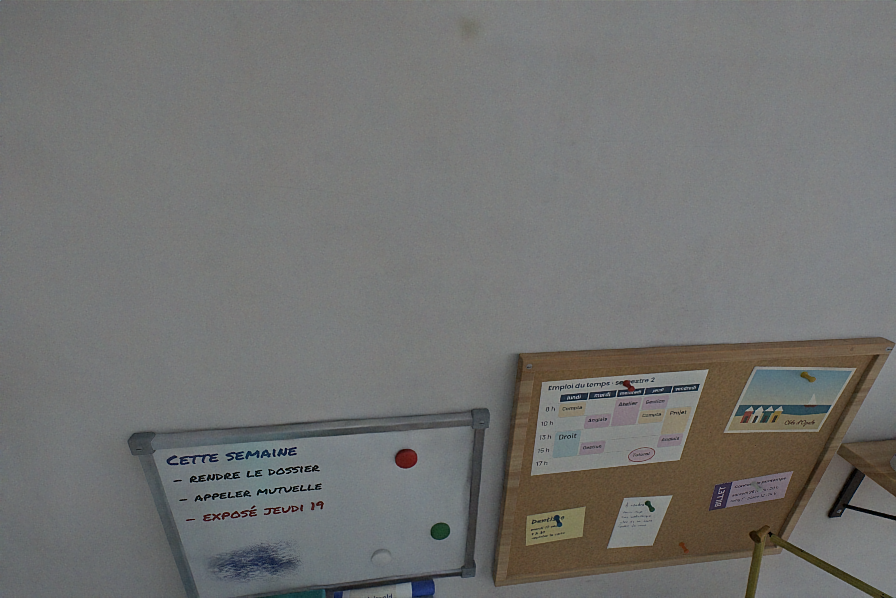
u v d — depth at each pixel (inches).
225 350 16.25
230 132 13.18
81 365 15.70
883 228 18.11
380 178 14.38
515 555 23.22
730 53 14.28
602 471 21.36
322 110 13.28
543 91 13.95
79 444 17.08
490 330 17.54
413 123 13.80
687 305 18.40
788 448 22.56
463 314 17.05
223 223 14.29
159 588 21.11
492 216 15.49
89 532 19.02
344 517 20.35
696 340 19.29
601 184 15.56
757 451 22.33
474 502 20.96
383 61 12.95
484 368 18.31
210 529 19.45
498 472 21.10
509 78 13.64
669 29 13.71
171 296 15.09
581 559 24.20
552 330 17.97
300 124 13.36
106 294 14.75
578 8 13.10
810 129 15.80
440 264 16.00
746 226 17.16
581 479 21.40
